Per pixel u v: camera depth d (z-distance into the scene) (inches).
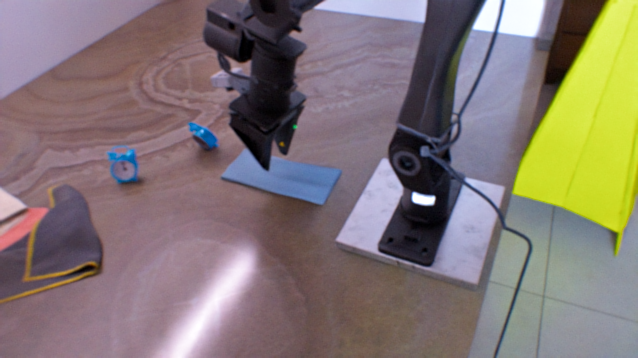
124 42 48.91
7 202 31.08
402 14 48.36
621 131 54.83
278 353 22.99
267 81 26.67
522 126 34.68
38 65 44.56
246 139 30.08
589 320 56.95
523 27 44.23
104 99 41.02
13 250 28.10
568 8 84.60
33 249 28.01
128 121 38.33
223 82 29.21
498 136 34.01
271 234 28.58
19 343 24.26
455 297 24.64
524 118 35.36
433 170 26.20
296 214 29.66
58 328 24.76
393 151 24.51
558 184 63.67
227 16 25.80
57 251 28.21
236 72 29.44
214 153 34.62
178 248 28.23
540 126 59.32
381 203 28.99
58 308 25.67
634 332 55.50
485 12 44.84
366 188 30.03
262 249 27.77
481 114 36.06
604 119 55.46
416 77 21.85
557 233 66.86
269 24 24.32
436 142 24.36
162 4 55.63
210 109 38.86
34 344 24.17
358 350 22.85
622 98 52.92
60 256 28.11
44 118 39.42
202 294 25.75
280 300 25.16
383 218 28.08
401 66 41.96
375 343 23.06
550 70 92.04
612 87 53.06
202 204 30.83
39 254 27.95
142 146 35.78
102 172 33.83
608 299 58.83
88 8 47.84
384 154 33.35
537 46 42.41
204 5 54.64
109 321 24.88
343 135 35.23
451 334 23.15
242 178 32.01
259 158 30.79
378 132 35.23
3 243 29.21
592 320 56.92
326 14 50.81
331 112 37.48
